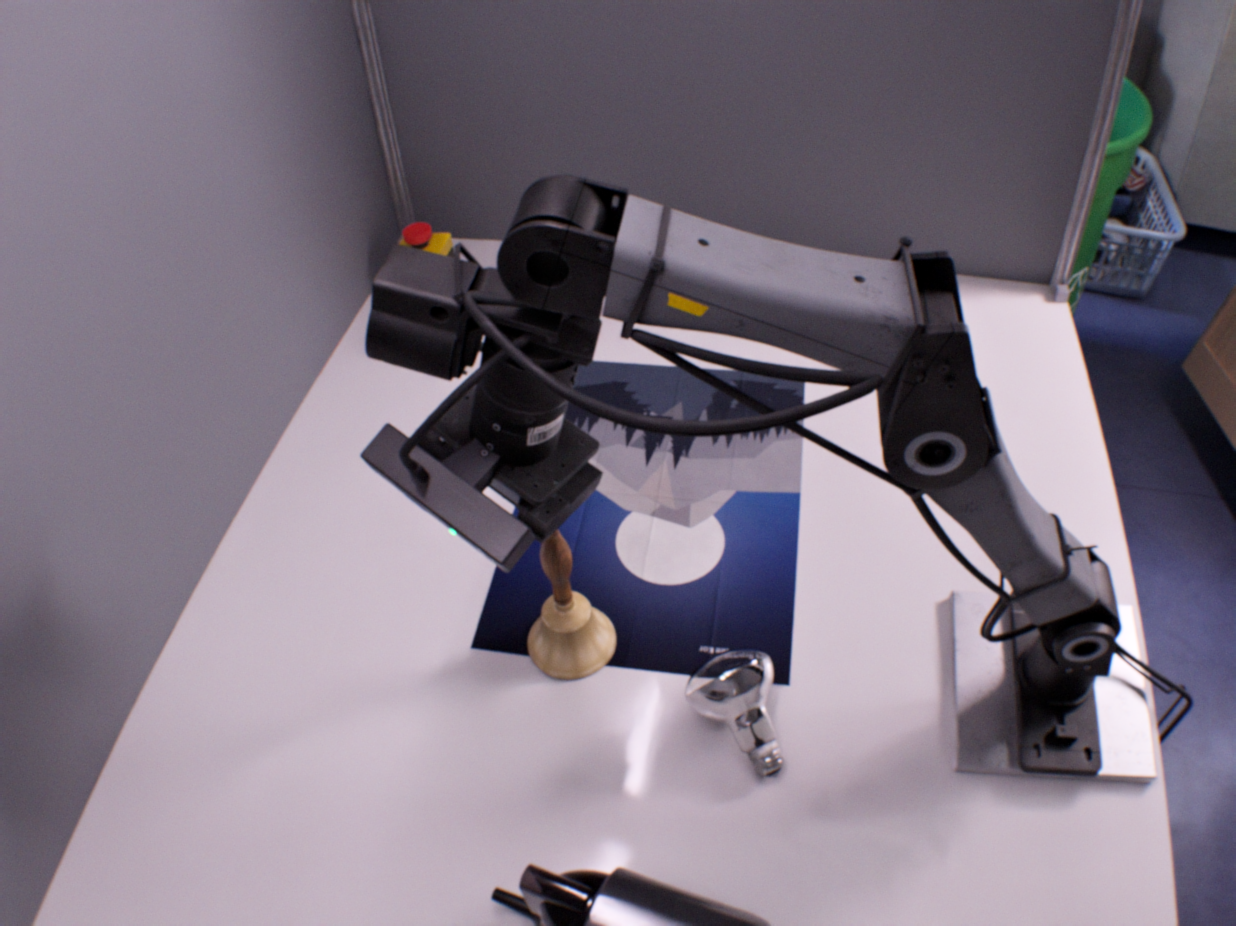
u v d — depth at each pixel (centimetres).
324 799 73.6
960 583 85.8
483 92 115.2
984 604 82.5
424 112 118.8
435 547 92.8
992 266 118.8
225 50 83.3
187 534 88.2
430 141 122.1
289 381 106.1
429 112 118.7
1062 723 72.5
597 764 75.3
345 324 118.8
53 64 60.6
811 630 83.4
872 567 87.9
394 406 108.3
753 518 93.2
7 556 63.0
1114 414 206.0
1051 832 67.4
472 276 54.2
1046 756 70.1
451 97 116.5
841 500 94.2
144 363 78.9
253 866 69.2
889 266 50.7
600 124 115.7
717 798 72.5
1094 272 239.5
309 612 87.7
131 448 78.2
